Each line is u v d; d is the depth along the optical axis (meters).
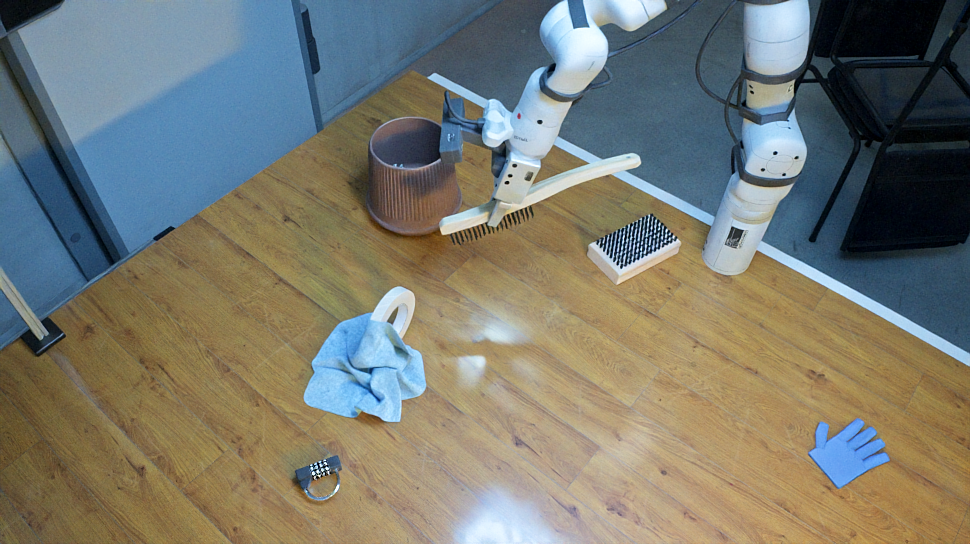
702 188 2.721
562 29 0.957
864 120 2.192
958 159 2.114
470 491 1.148
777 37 1.029
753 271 1.423
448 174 1.413
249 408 1.242
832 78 2.377
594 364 1.292
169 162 2.275
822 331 1.333
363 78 3.013
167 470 1.173
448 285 1.406
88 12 1.823
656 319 1.353
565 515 1.124
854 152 2.250
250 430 1.217
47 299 2.344
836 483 1.144
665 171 2.779
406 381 1.236
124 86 2.016
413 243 1.474
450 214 1.478
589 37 0.939
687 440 1.201
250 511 1.131
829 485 1.149
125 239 2.292
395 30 3.018
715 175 2.764
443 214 1.459
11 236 2.127
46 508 1.132
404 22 3.037
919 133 2.124
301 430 1.216
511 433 1.210
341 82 2.920
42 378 1.280
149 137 2.169
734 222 1.318
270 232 1.494
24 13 1.642
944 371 1.277
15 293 1.225
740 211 1.294
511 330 1.339
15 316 2.277
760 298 1.382
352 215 1.523
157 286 1.408
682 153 2.842
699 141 2.884
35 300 2.308
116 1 1.868
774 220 2.618
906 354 1.300
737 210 1.297
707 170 2.781
